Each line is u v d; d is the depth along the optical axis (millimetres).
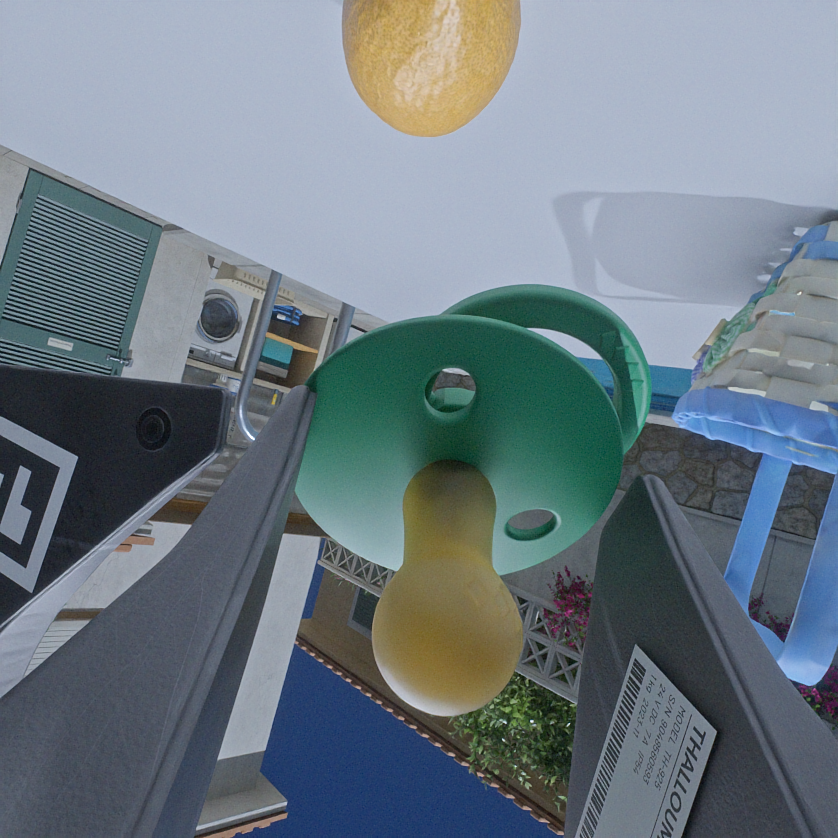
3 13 353
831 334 309
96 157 563
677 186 344
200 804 67
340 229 581
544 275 556
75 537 127
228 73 353
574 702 5218
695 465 4922
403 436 76
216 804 7159
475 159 376
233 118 408
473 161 379
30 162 3937
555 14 242
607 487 82
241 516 56
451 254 567
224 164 495
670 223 391
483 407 73
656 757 65
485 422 74
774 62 236
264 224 632
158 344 4799
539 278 569
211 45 328
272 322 6817
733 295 483
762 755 52
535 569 5706
